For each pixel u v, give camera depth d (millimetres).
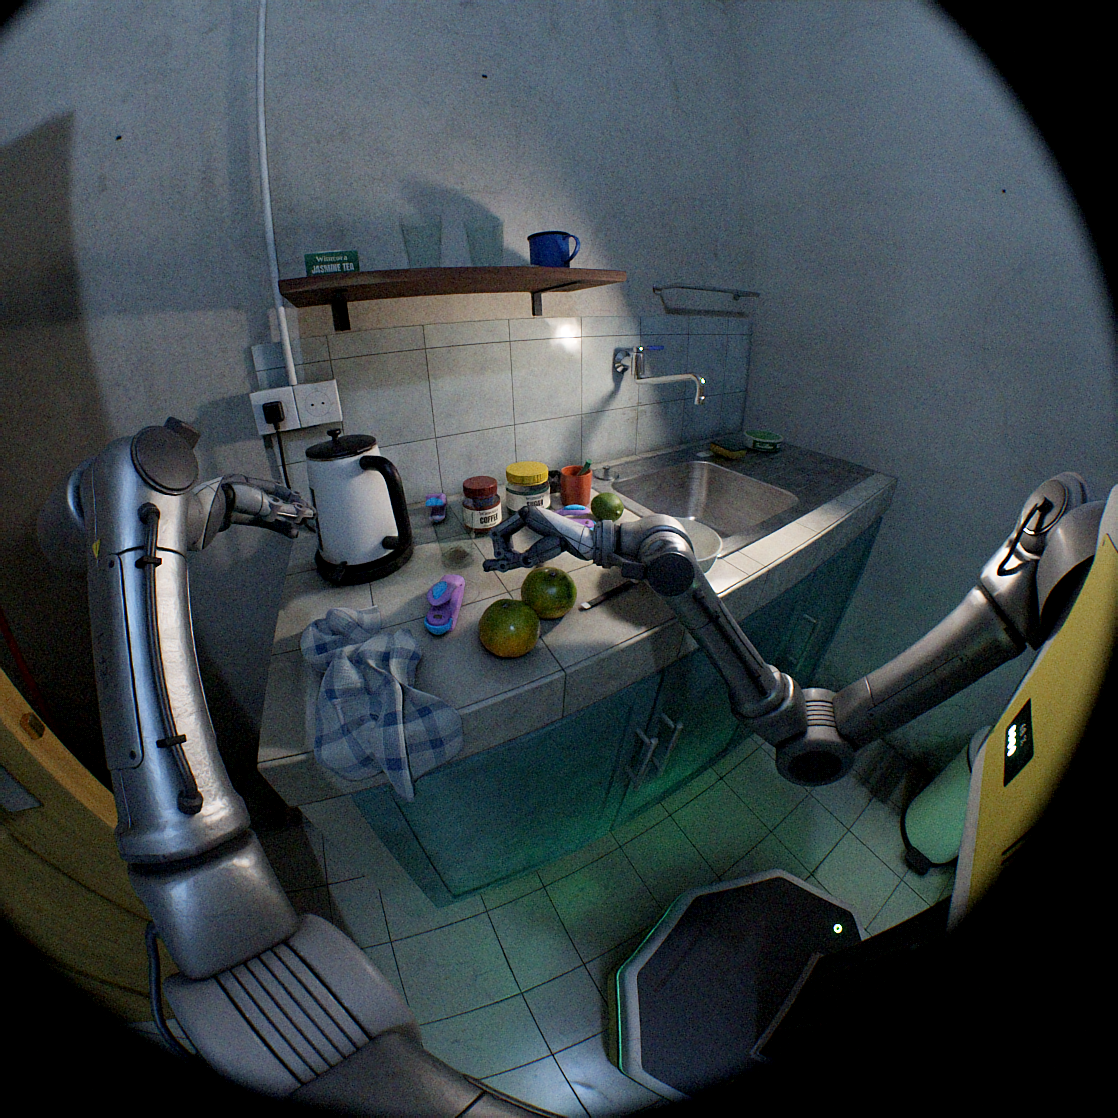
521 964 523
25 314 471
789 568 587
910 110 434
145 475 183
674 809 846
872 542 815
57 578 638
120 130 434
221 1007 54
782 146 837
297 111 558
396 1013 80
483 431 923
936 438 673
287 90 534
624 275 691
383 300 752
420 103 631
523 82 677
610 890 671
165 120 466
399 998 88
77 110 370
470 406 890
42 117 334
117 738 124
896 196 592
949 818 376
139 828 103
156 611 158
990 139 274
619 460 1094
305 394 715
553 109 722
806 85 662
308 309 704
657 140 833
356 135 616
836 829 626
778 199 929
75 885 169
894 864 443
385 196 681
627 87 752
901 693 254
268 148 567
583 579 588
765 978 275
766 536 637
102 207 478
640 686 495
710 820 788
